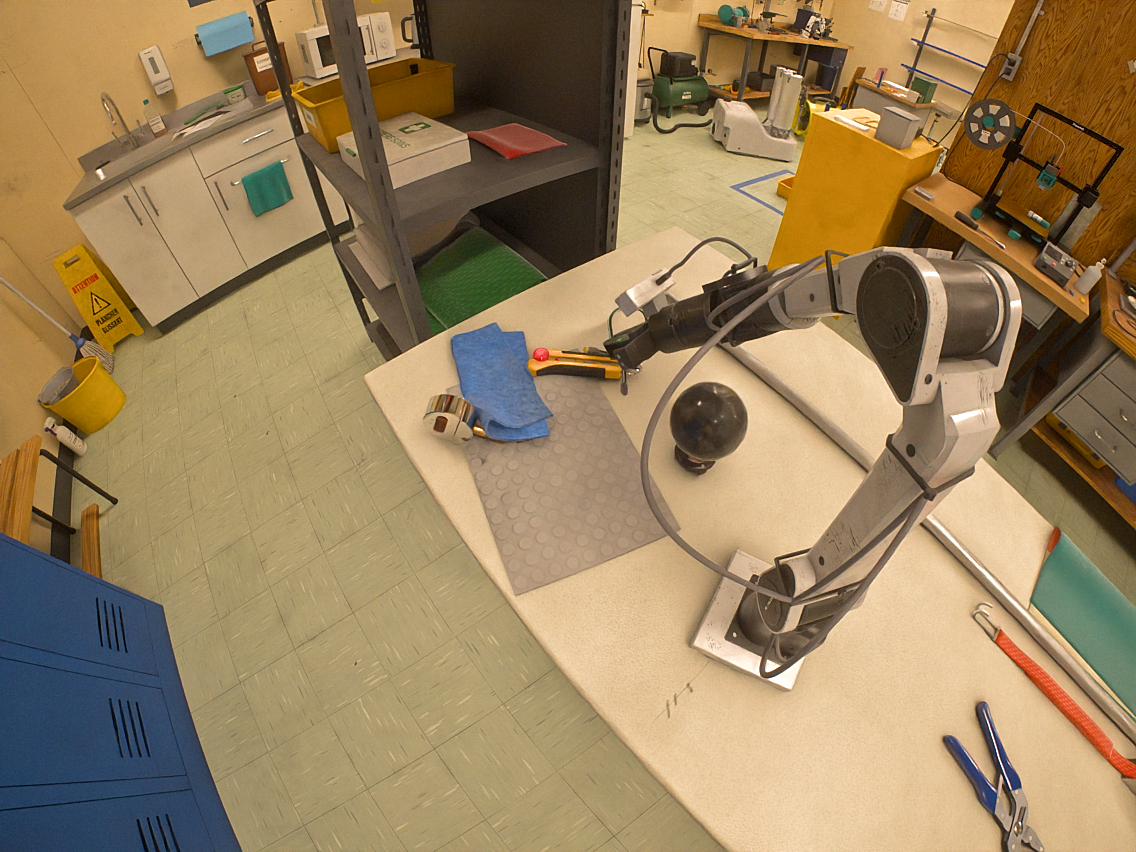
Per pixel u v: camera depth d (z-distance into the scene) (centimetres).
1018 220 118.1
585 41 70.9
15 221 127.4
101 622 77.7
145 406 160.0
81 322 182.4
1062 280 104.3
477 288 110.2
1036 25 91.1
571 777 92.0
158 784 63.3
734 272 42.9
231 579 117.8
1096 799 28.2
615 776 92.1
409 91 92.9
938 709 39.8
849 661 45.1
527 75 89.4
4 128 103.0
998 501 57.0
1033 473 141.3
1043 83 100.9
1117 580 108.1
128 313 182.0
